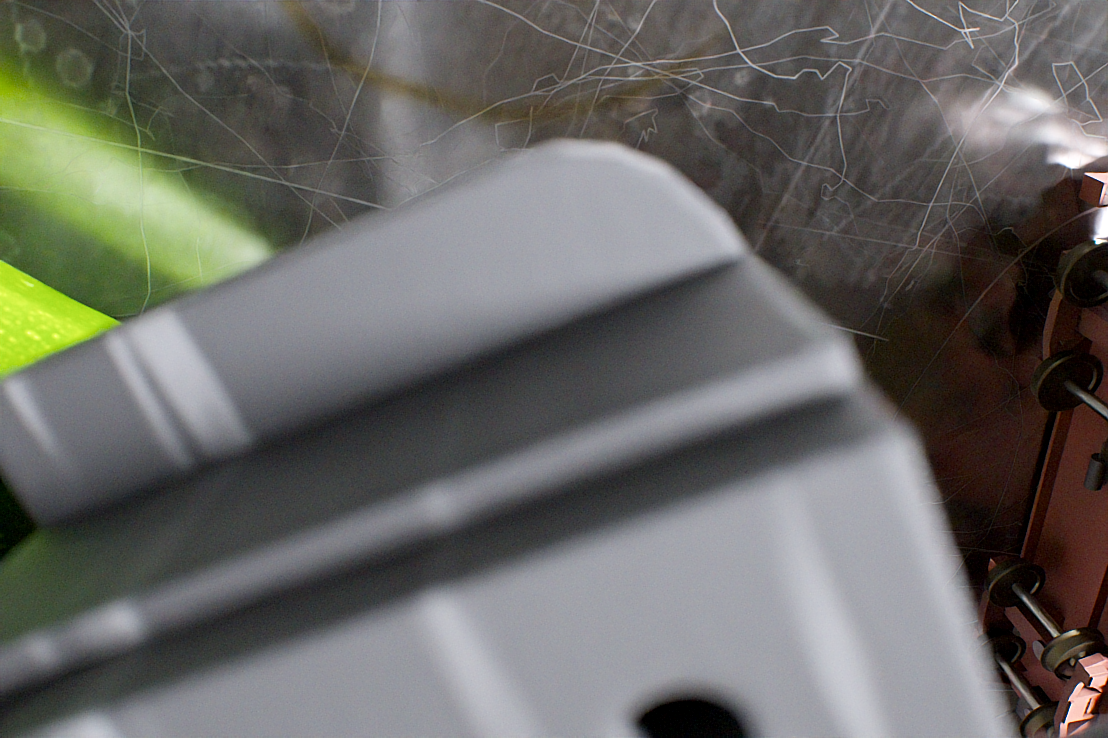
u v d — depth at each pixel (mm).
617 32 110
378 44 106
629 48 111
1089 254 126
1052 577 165
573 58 110
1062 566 161
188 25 102
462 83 110
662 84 114
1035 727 155
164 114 107
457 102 111
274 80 107
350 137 112
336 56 106
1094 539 148
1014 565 159
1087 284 129
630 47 111
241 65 105
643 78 113
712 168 121
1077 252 127
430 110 111
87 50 102
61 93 104
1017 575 160
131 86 105
